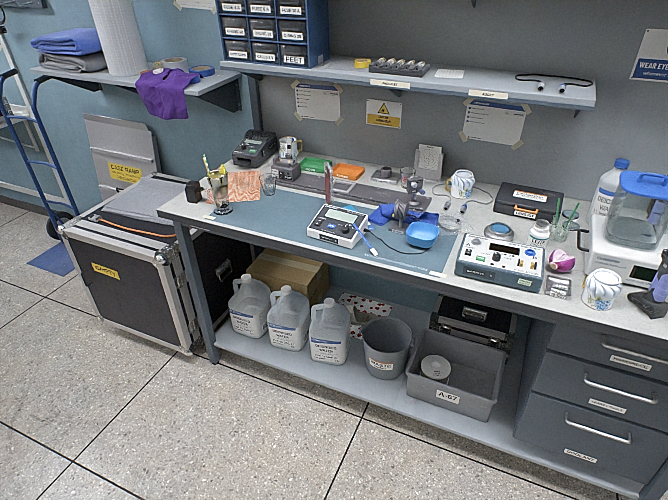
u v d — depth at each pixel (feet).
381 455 6.029
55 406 6.719
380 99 5.963
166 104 6.287
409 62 5.052
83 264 6.988
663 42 4.447
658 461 4.698
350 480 5.762
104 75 6.716
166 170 8.579
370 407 6.632
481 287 4.283
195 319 7.067
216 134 7.597
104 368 7.290
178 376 7.140
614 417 4.658
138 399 6.800
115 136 8.469
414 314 7.547
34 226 10.827
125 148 8.495
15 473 5.895
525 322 7.064
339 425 6.400
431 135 5.940
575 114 4.965
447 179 5.756
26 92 9.021
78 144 9.247
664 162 5.004
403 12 5.280
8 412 6.646
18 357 7.503
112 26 6.274
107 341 7.768
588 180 5.435
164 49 7.103
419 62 5.056
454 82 4.781
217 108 7.297
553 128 5.285
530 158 5.576
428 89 4.823
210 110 7.377
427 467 5.886
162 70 6.419
